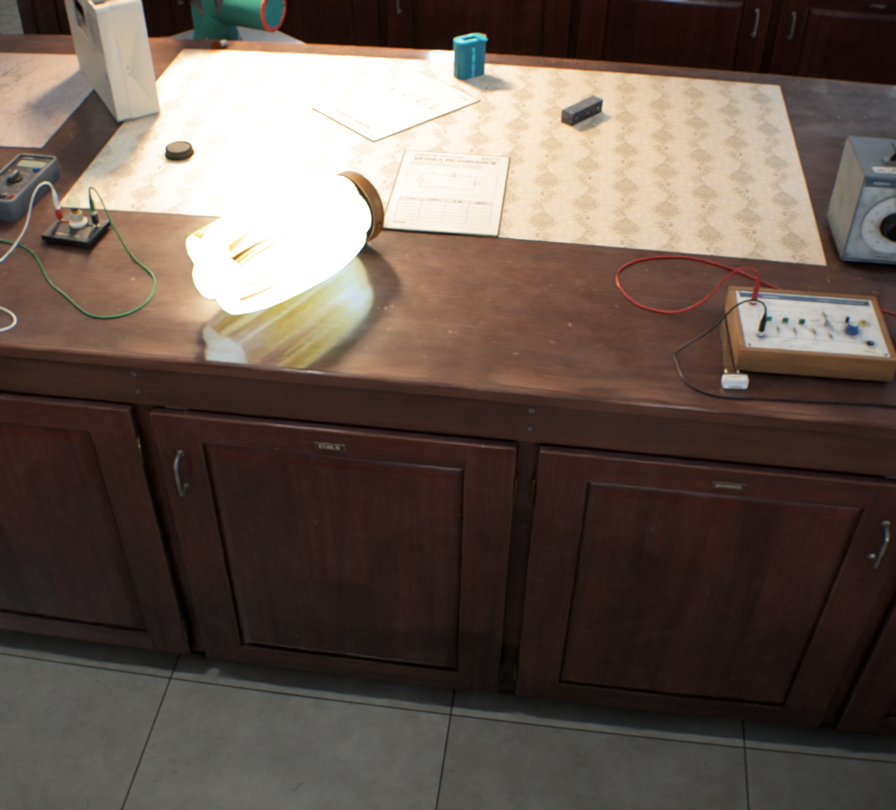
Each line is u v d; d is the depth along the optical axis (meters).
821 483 1.642
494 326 1.721
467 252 1.883
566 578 1.873
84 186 2.064
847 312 1.678
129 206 2.004
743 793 2.061
